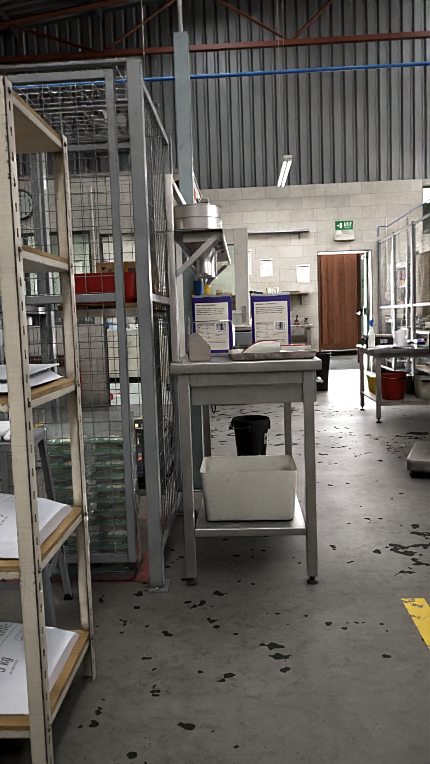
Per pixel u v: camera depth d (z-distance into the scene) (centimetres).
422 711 157.4
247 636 197.5
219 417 637.9
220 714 159.0
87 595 173.2
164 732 152.9
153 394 228.0
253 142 1053.7
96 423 249.3
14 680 143.8
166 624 207.2
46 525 148.3
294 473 237.3
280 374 228.0
